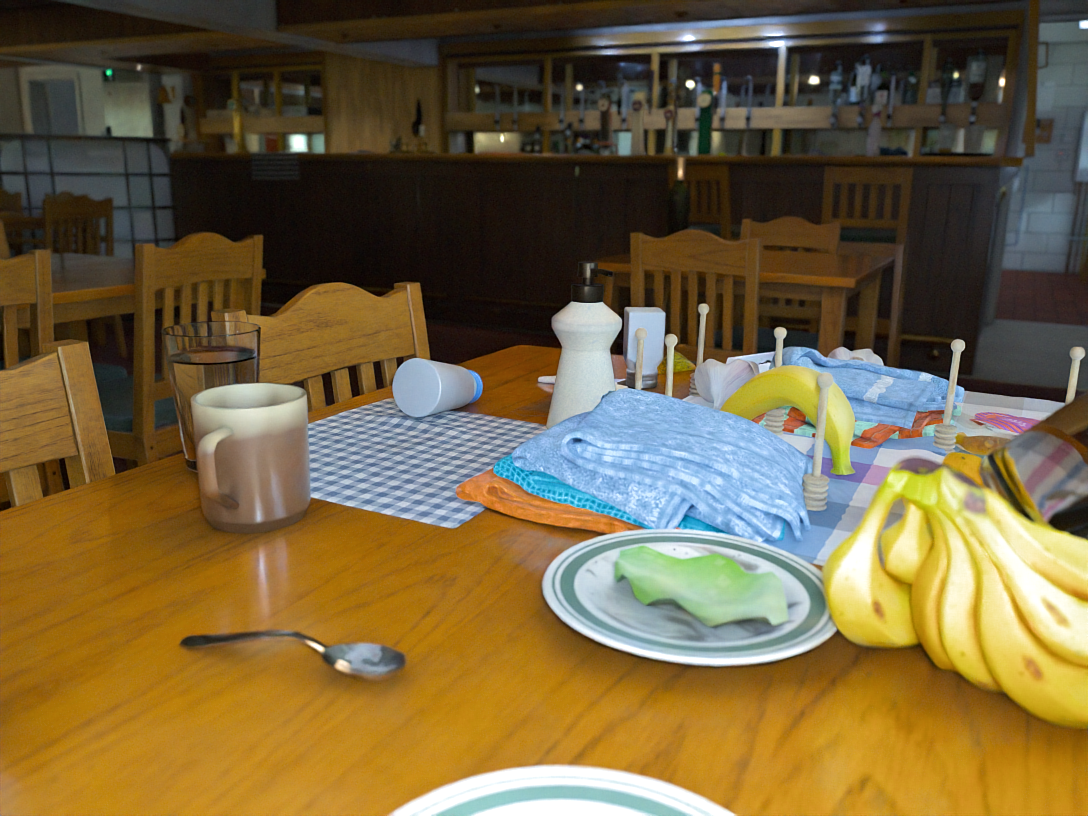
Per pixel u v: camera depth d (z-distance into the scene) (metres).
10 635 0.512
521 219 5.800
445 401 0.951
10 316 1.712
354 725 0.434
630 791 0.364
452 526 0.677
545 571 0.605
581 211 5.598
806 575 0.564
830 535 0.671
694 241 2.436
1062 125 9.921
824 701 0.459
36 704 0.446
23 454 0.779
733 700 0.459
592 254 5.625
